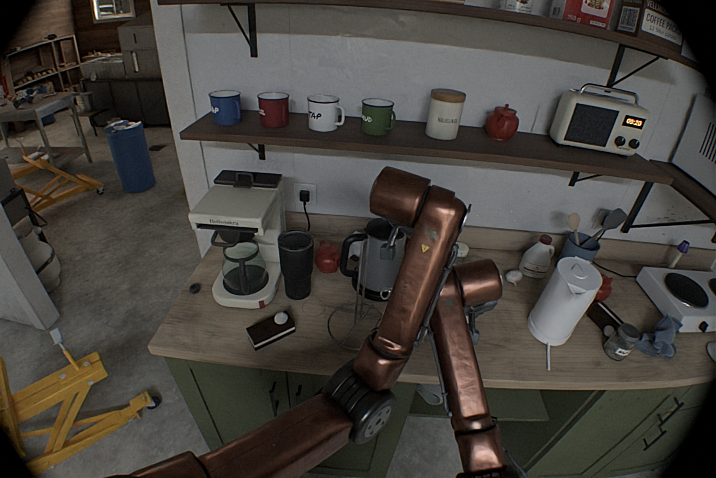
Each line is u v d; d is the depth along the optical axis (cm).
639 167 89.3
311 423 46.4
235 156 118.7
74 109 353.2
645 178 86.2
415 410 116.3
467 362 54.4
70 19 594.6
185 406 162.8
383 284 103.0
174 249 264.5
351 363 58.2
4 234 156.9
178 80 103.3
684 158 96.9
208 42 97.5
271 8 91.6
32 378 163.1
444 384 55.6
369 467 127.7
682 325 92.3
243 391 100.9
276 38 96.2
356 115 107.8
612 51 89.7
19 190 212.7
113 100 478.7
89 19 609.9
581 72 94.4
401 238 97.2
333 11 91.2
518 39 91.3
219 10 92.3
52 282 215.0
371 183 121.1
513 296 110.4
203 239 139.5
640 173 85.6
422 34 93.1
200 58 100.3
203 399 105.4
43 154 356.7
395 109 105.9
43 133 314.6
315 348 90.3
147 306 214.6
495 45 92.9
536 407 117.7
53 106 323.1
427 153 87.8
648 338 94.6
